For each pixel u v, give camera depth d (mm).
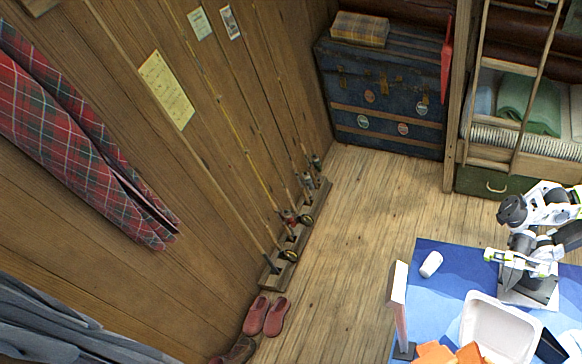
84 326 841
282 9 1595
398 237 2089
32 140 732
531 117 1916
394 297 505
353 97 2096
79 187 852
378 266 1977
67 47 813
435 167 2409
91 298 964
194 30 1147
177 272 1248
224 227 1455
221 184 1394
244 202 1558
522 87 2065
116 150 857
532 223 664
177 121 1141
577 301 949
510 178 2137
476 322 747
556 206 629
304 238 1981
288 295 1825
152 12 998
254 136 1550
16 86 654
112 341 951
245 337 1642
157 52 1032
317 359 1687
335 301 1842
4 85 645
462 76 1618
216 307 1490
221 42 1270
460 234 2159
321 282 1884
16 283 719
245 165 1522
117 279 1030
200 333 1419
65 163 786
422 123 2179
